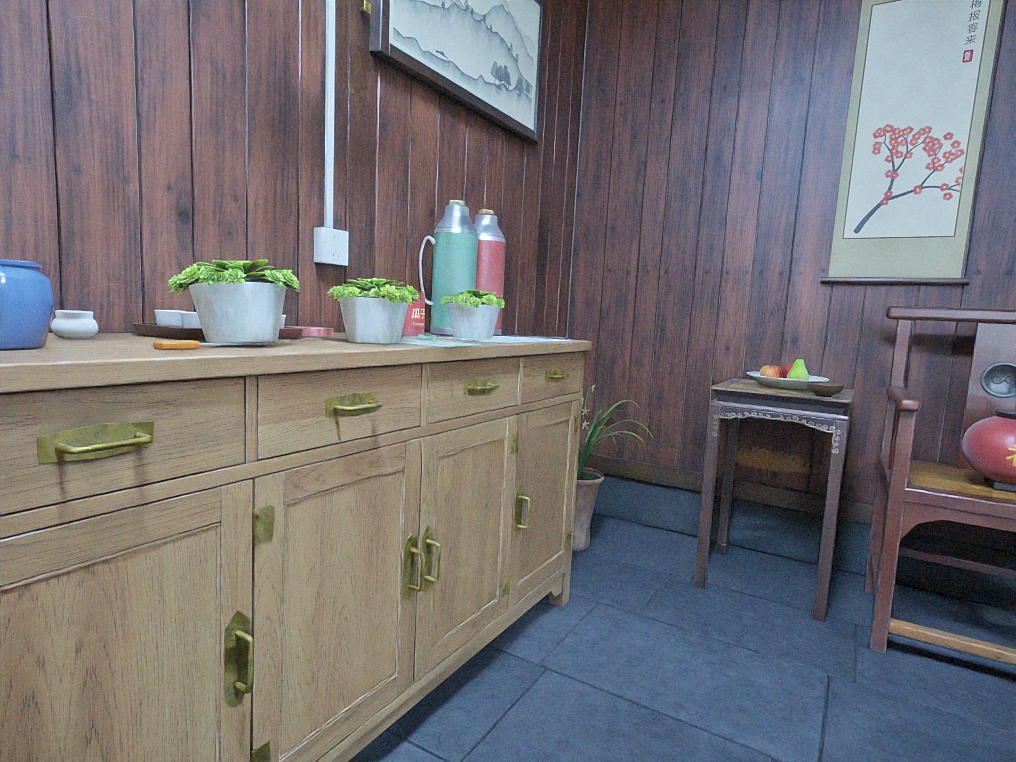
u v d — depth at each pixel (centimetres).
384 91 168.0
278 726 97.0
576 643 173.0
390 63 169.0
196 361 76.9
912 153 213.5
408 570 121.7
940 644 169.8
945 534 215.9
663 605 198.9
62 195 105.1
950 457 215.3
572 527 193.9
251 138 134.8
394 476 115.4
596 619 187.2
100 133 109.2
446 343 129.9
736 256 246.2
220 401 82.0
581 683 154.6
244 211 135.0
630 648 172.0
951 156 208.1
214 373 79.2
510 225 232.9
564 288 280.1
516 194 234.3
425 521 125.0
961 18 204.3
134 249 116.0
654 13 255.6
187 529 79.9
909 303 217.9
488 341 149.1
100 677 72.8
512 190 231.5
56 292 105.9
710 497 208.7
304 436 95.1
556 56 250.4
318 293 155.4
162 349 82.6
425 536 125.4
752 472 249.3
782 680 160.9
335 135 154.8
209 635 84.8
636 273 267.8
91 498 69.5
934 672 169.3
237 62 130.2
